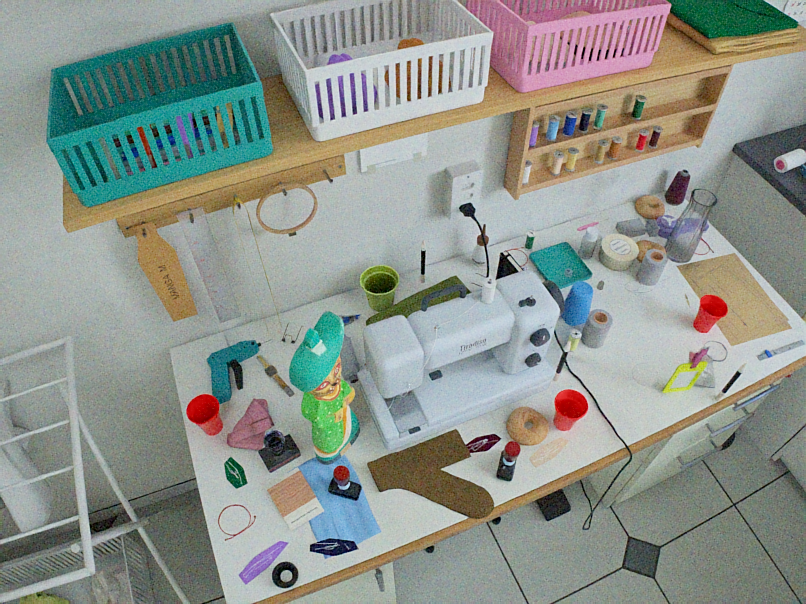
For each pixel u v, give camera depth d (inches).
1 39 29.73
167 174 30.91
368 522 43.82
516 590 67.48
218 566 41.70
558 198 60.66
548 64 37.66
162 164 30.34
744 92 59.53
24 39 30.33
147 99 35.06
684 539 70.42
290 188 45.44
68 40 31.51
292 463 46.96
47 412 54.00
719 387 50.53
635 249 58.97
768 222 65.79
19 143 34.64
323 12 35.42
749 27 39.96
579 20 33.70
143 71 34.85
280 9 35.47
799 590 65.14
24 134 34.38
